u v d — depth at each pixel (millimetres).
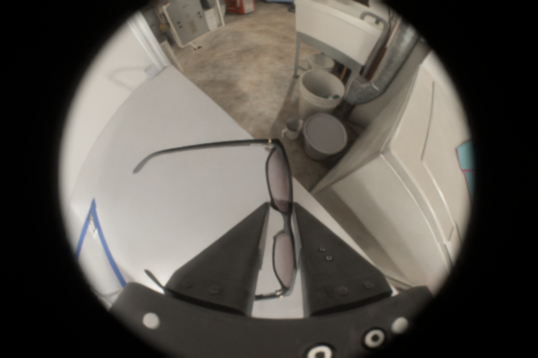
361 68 763
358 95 750
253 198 228
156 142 263
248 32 1676
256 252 77
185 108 278
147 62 289
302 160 1136
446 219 139
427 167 168
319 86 1066
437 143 176
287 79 1343
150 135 269
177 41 1624
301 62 1413
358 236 567
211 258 66
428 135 184
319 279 52
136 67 270
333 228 211
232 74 1402
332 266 58
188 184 238
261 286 195
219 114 267
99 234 218
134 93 321
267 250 209
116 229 222
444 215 142
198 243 214
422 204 167
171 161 250
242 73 1396
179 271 54
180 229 220
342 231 209
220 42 1634
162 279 197
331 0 596
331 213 662
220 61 1487
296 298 186
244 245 80
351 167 351
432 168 166
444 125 186
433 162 168
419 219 190
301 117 1190
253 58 1461
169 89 301
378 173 240
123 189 243
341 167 549
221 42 1632
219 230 218
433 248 170
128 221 226
